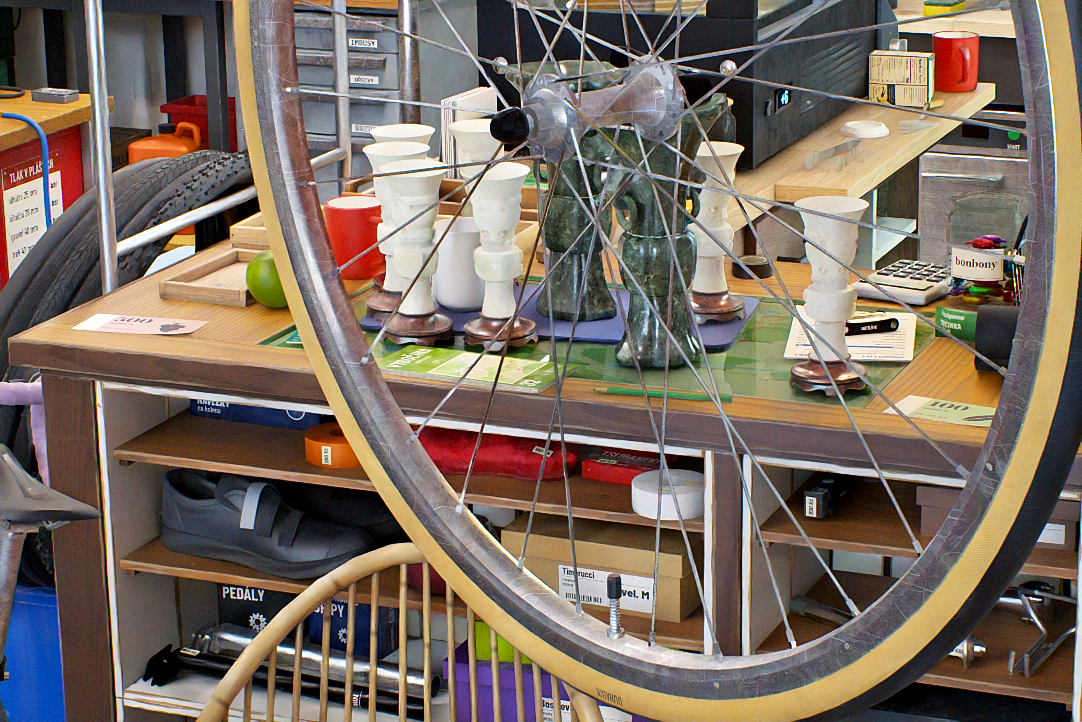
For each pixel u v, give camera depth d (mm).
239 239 3717
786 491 3114
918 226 4917
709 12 4062
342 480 3211
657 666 1472
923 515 2984
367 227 3524
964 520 1267
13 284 3715
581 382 3086
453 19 6772
